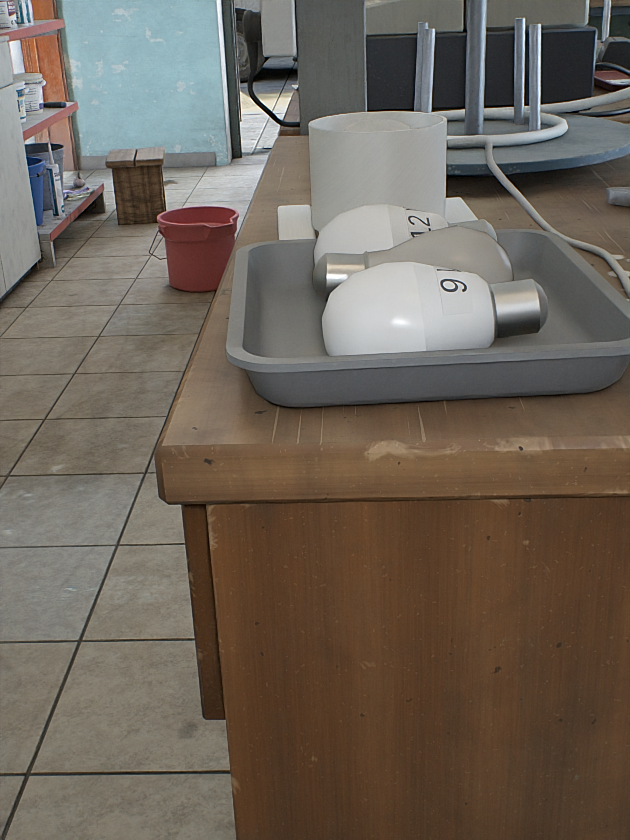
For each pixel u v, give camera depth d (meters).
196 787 1.540
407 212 0.600
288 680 0.521
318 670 0.517
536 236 0.658
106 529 2.249
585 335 0.552
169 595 2.006
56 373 3.118
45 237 4.150
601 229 0.778
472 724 0.528
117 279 4.015
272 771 0.545
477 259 0.538
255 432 0.471
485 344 0.488
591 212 0.828
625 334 0.503
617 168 0.983
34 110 4.519
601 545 0.483
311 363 0.465
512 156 0.898
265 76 10.505
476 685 0.518
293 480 0.463
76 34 5.855
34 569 2.112
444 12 1.263
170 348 3.281
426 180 0.726
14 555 2.165
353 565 0.492
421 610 0.501
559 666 0.512
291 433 0.468
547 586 0.493
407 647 0.510
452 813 0.553
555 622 0.502
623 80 1.549
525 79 1.282
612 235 0.761
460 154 0.917
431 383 0.482
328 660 0.515
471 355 0.467
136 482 2.446
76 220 4.960
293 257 0.662
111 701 1.726
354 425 0.474
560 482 0.459
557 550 0.485
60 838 1.462
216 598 0.502
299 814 0.557
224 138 6.064
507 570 0.490
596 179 0.942
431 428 0.468
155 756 1.603
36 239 4.094
